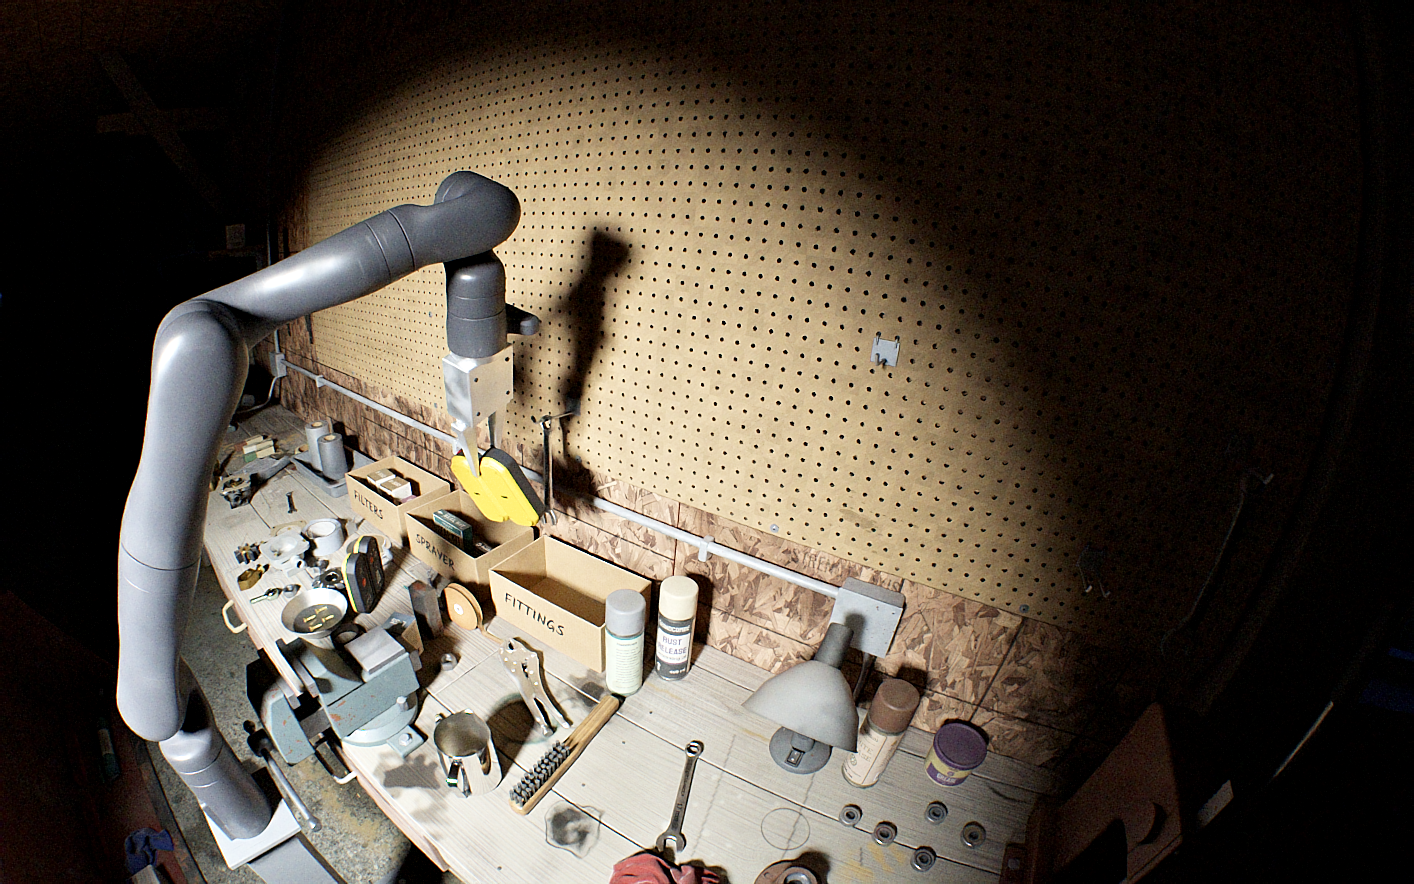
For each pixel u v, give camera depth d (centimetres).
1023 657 68.3
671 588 86.1
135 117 130.0
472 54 87.5
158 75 146.7
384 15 102.5
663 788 69.7
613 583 106.2
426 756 68.7
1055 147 47.3
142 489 30.6
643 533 101.8
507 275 98.2
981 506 64.8
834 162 62.2
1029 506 63.3
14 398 356.8
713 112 68.1
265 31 146.3
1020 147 49.6
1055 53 42.9
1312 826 34.8
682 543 97.2
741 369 78.3
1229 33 28.3
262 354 206.5
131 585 31.4
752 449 81.1
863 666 78.7
